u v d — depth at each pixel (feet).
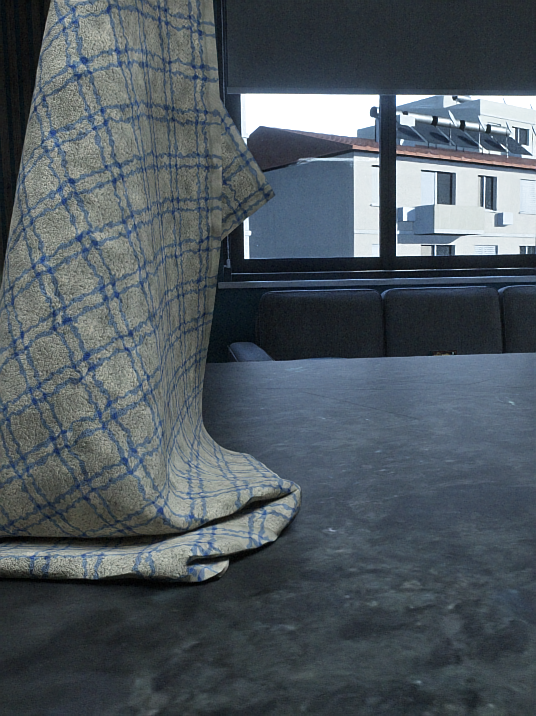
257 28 11.081
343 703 0.768
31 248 1.133
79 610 0.995
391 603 0.998
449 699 0.771
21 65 10.591
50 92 1.148
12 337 1.144
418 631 0.919
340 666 0.840
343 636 0.910
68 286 1.118
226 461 1.606
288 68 11.204
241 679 0.817
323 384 2.986
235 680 0.816
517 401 2.512
